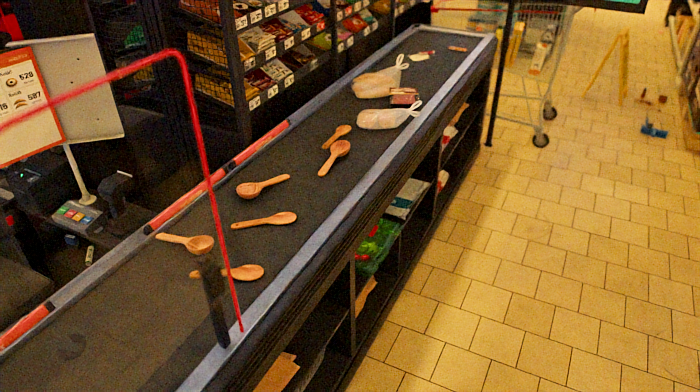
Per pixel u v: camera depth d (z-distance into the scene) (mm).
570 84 4512
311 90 2994
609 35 5742
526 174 3258
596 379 1982
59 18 1472
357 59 3470
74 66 1420
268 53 1990
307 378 1889
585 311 2282
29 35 1456
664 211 2907
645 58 5094
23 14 1414
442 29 3210
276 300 1266
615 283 2426
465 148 3341
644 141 3616
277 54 2049
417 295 2384
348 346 1937
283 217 1566
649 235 2726
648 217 2861
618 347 2109
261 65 1994
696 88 3669
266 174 1787
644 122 3872
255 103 2000
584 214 2893
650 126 3740
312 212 1596
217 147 2067
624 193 3066
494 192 3091
